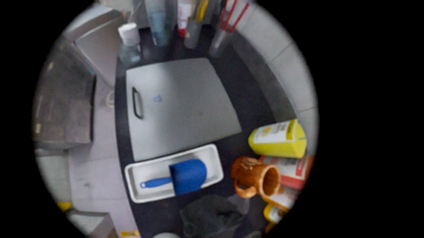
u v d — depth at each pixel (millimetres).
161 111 264
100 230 572
